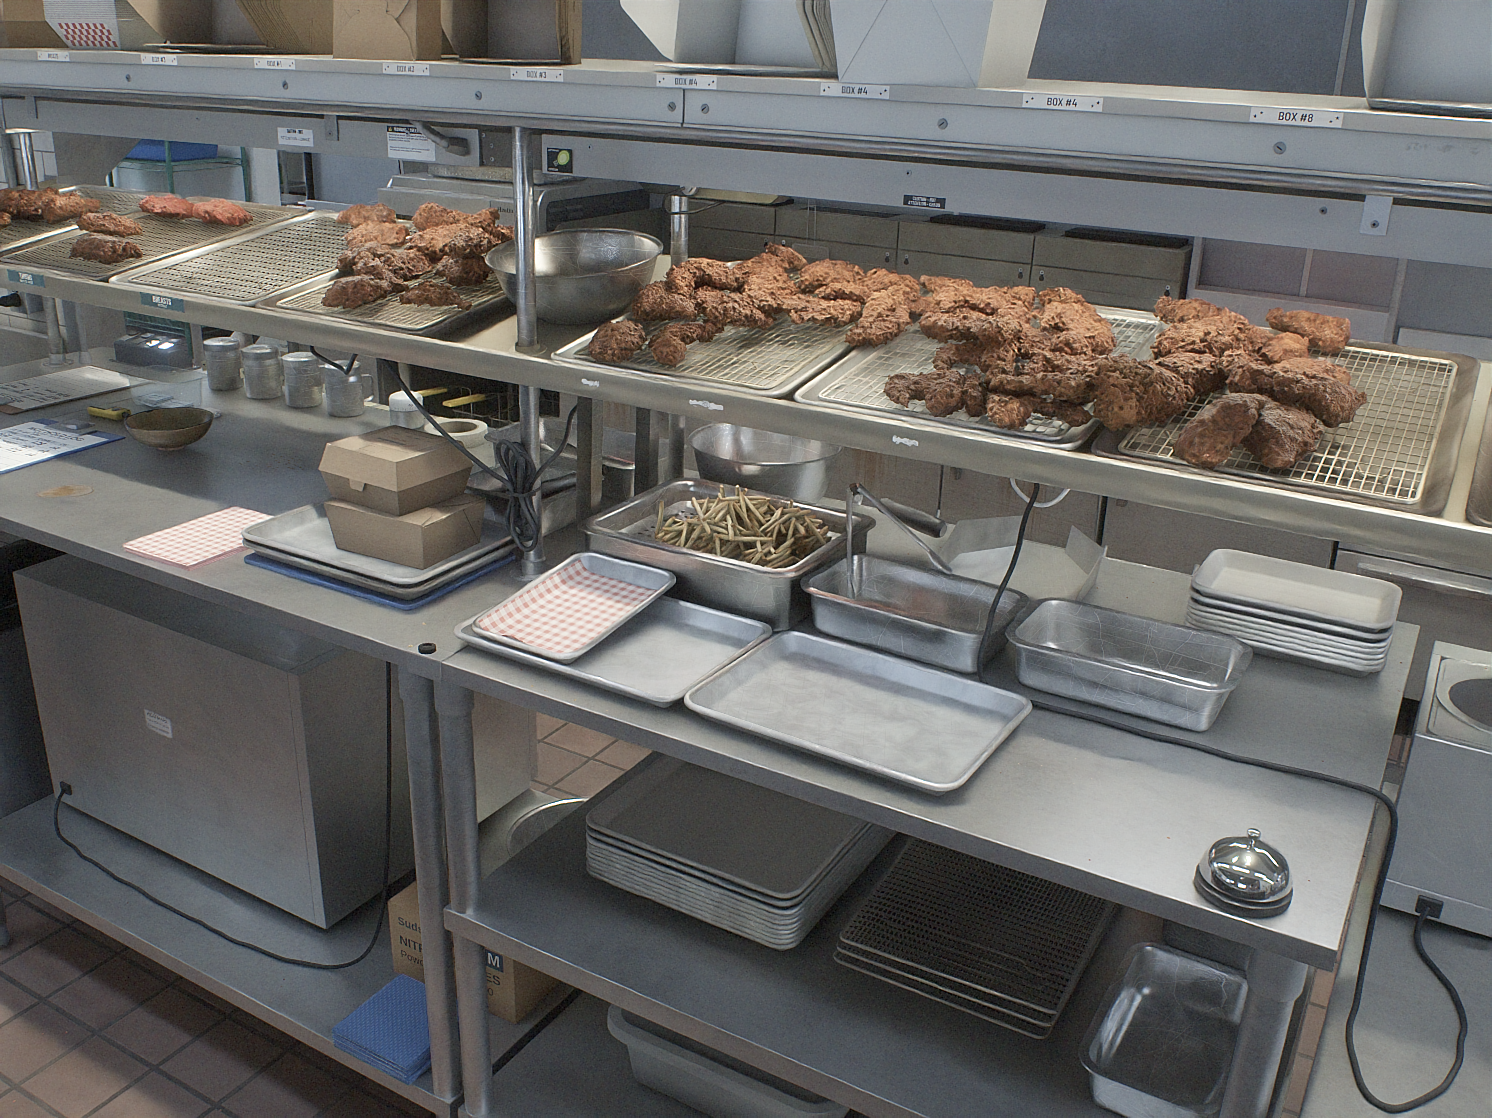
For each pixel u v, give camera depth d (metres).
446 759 1.666
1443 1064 1.321
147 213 2.436
